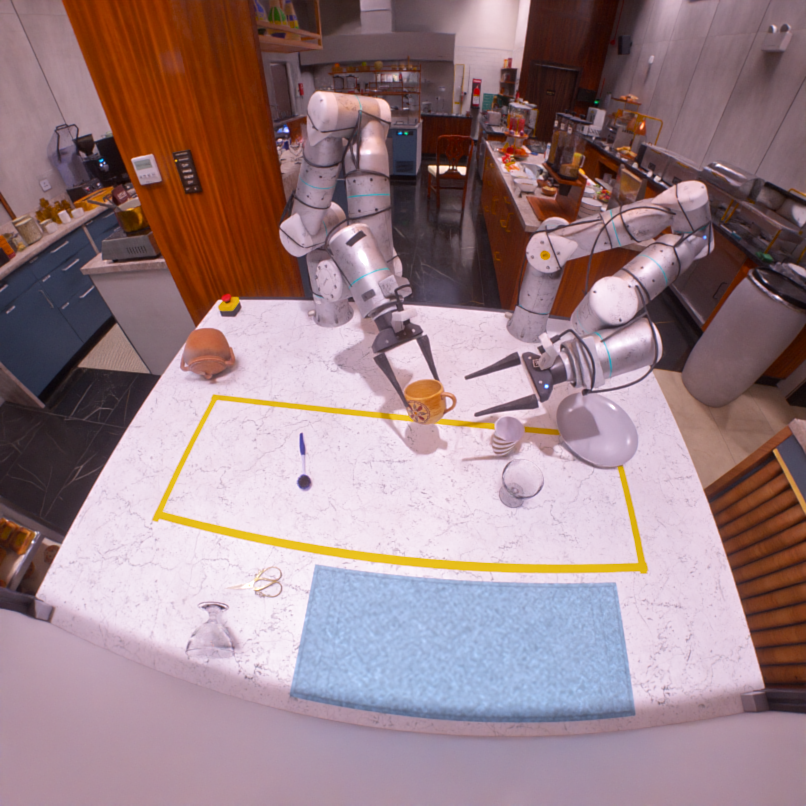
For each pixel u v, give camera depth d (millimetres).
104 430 1911
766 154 2117
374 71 4075
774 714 392
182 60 768
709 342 1885
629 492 814
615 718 485
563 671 554
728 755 275
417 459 895
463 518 789
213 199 1154
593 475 853
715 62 2468
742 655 521
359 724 506
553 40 4841
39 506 1526
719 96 2526
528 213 1886
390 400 1024
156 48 733
